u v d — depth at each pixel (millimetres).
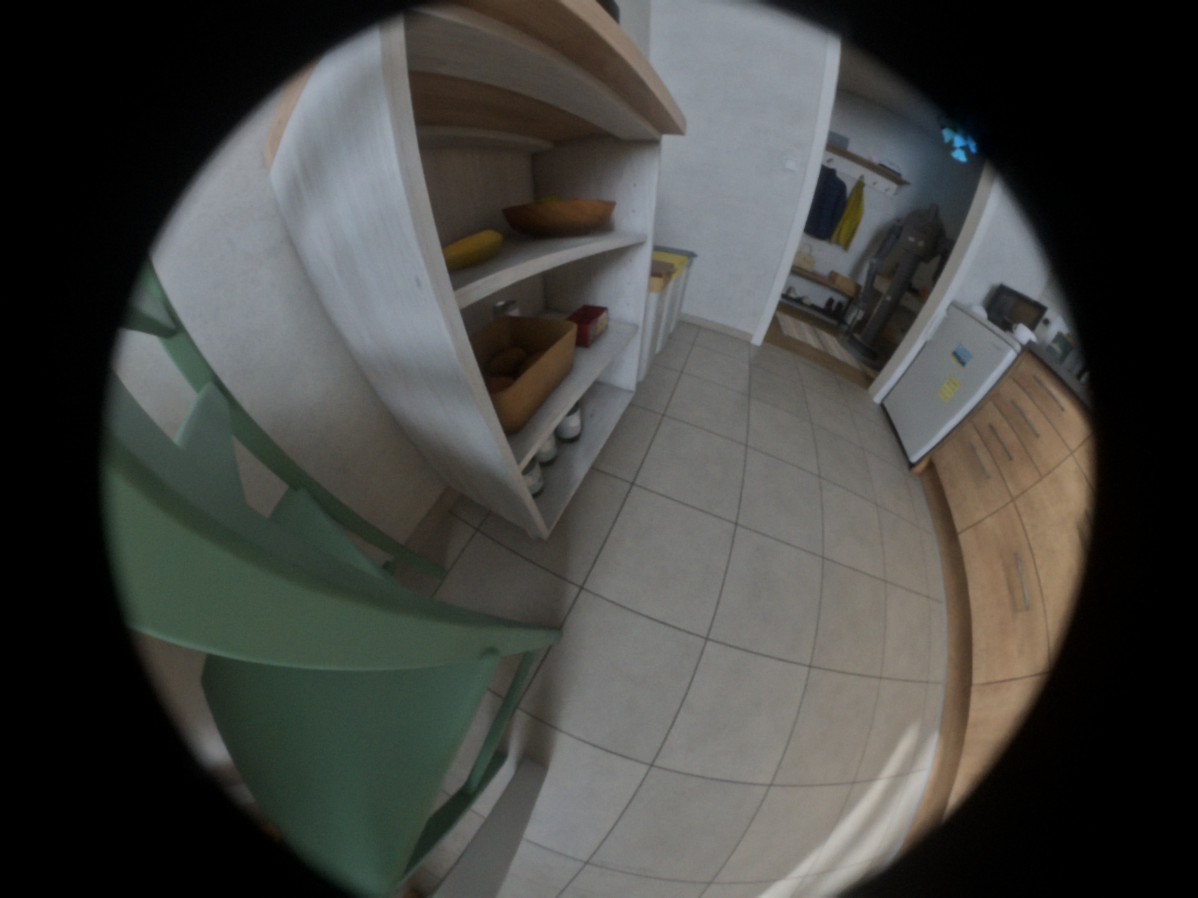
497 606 540
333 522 193
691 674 446
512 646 192
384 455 447
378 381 323
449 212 306
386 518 492
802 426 911
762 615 512
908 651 343
